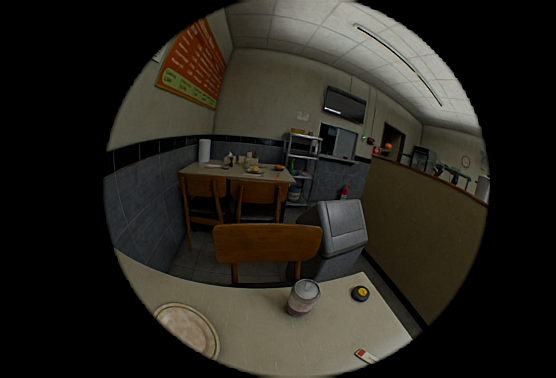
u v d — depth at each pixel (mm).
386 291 953
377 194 1440
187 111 1005
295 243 594
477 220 325
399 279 915
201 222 1079
